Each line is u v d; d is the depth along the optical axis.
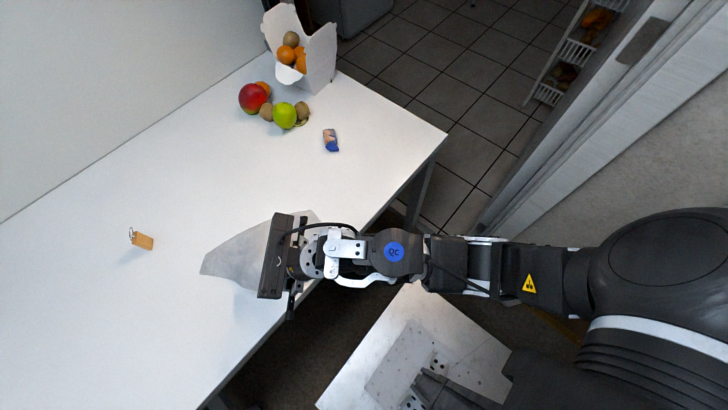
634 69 0.444
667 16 0.436
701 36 0.334
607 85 0.552
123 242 0.652
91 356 0.546
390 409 0.728
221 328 0.564
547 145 0.730
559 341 1.221
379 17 2.330
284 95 0.859
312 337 1.247
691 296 0.153
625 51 0.496
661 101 0.402
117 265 0.627
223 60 0.866
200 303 0.587
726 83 0.357
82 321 0.575
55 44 0.582
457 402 0.377
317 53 0.740
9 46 0.538
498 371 0.770
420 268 0.352
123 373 0.531
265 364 1.203
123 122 0.756
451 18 2.304
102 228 0.669
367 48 2.150
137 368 0.535
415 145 0.763
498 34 2.197
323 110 0.828
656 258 0.179
